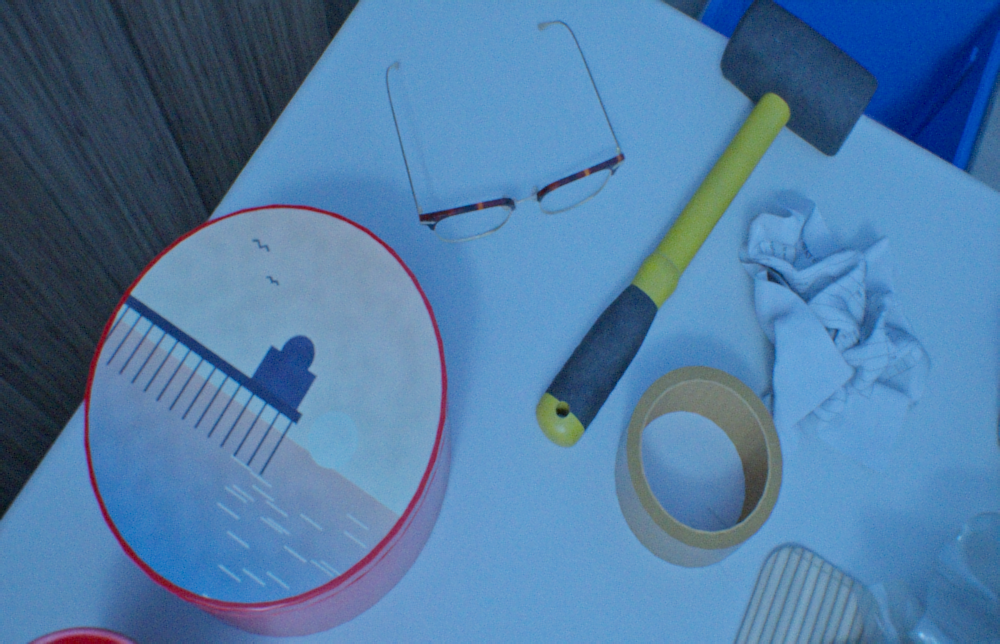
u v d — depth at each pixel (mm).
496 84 652
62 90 557
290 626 471
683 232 584
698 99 657
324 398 461
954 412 582
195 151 720
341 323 476
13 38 506
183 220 741
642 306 566
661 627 524
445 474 515
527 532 539
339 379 465
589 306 594
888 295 562
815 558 539
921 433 576
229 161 773
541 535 539
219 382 461
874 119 1556
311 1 788
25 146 549
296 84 826
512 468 553
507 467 553
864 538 550
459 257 601
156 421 452
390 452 453
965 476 567
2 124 526
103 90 590
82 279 653
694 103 655
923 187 641
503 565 532
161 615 511
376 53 655
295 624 469
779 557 538
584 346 557
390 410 461
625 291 573
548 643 518
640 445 512
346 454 452
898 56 1449
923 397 584
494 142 634
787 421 548
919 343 559
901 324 582
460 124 638
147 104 636
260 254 488
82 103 577
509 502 545
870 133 655
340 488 445
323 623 486
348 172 619
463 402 566
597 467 556
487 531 538
